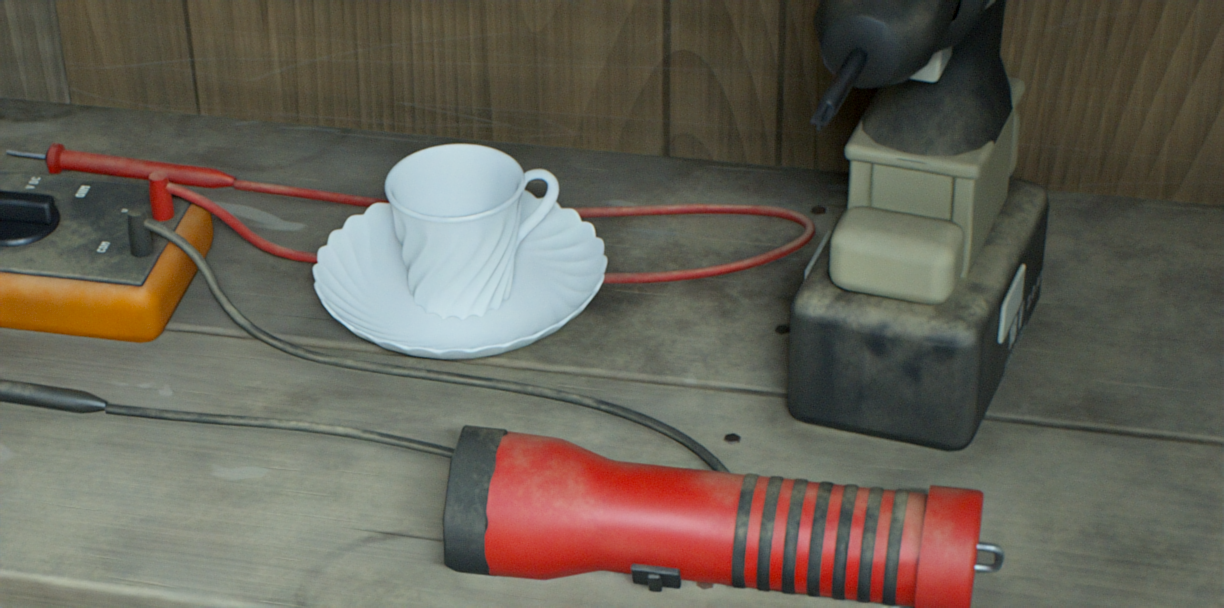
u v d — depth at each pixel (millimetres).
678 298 1222
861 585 1039
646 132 1309
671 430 1147
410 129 1345
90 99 1388
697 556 1051
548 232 1240
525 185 1298
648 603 1076
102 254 1226
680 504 1050
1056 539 1084
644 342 1200
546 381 1186
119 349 1228
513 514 1057
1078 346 1174
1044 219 1153
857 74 962
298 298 1245
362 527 1123
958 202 1085
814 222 1257
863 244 1083
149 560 1119
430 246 1178
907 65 973
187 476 1157
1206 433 1125
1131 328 1180
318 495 1141
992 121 1086
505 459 1062
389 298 1221
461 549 1069
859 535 1034
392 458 1155
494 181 1204
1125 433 1132
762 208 1262
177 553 1121
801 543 1038
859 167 1094
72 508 1147
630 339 1203
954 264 1077
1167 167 1244
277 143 1343
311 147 1338
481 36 1301
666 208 1268
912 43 968
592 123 1314
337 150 1334
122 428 1185
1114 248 1224
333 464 1155
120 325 1218
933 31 973
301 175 1320
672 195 1282
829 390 1125
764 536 1041
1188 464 1111
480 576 1095
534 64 1303
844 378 1119
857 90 1264
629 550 1057
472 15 1296
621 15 1274
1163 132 1234
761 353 1188
